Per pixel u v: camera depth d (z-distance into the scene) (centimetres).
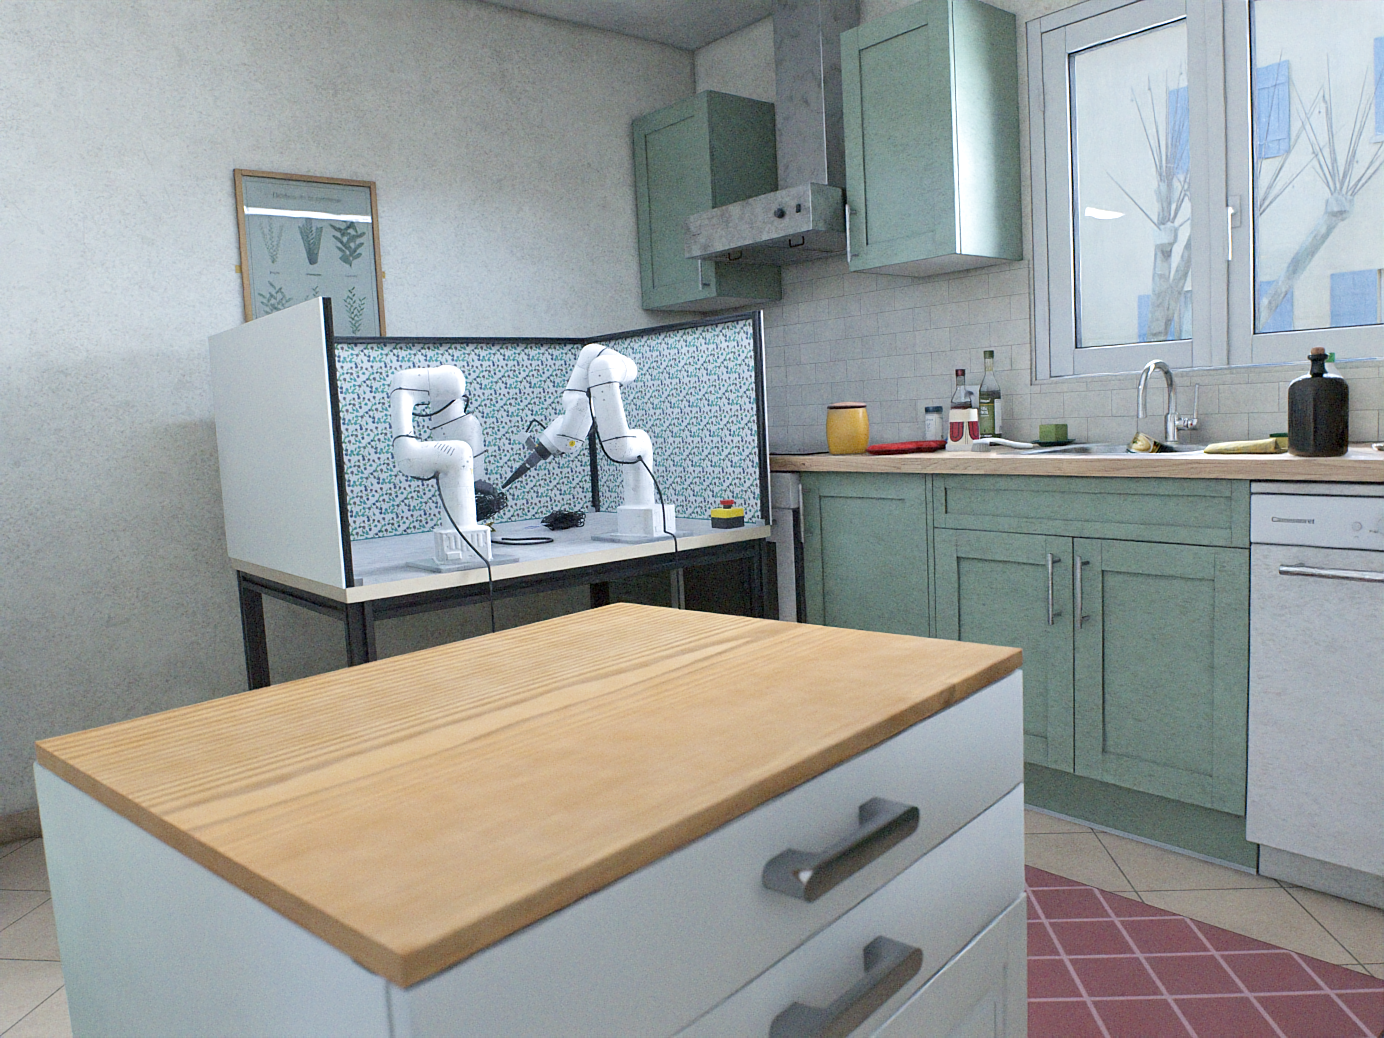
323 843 66.0
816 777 80.0
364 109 321.0
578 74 371.2
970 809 100.0
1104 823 243.4
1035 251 300.0
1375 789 189.3
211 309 295.0
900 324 339.4
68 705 275.7
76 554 275.5
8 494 264.4
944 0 275.8
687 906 68.2
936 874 95.0
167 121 284.5
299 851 64.9
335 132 315.5
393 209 329.0
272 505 244.6
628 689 100.5
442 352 319.0
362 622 218.4
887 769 87.6
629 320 391.3
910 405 339.8
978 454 262.4
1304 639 196.8
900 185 295.2
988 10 286.8
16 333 263.7
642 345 329.3
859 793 84.2
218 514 299.1
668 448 324.4
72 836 87.0
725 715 90.2
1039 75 292.6
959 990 99.2
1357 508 186.9
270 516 246.7
